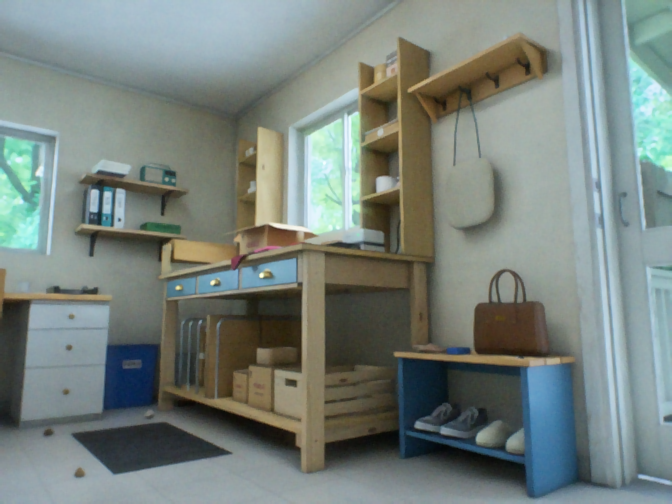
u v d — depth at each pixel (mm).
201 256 3425
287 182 3677
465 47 2432
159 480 1823
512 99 2193
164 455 2129
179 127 4133
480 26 2369
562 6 2026
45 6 2910
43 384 2794
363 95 2721
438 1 2604
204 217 4179
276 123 3889
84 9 2939
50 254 3441
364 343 2839
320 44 3318
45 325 2832
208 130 4294
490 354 1959
